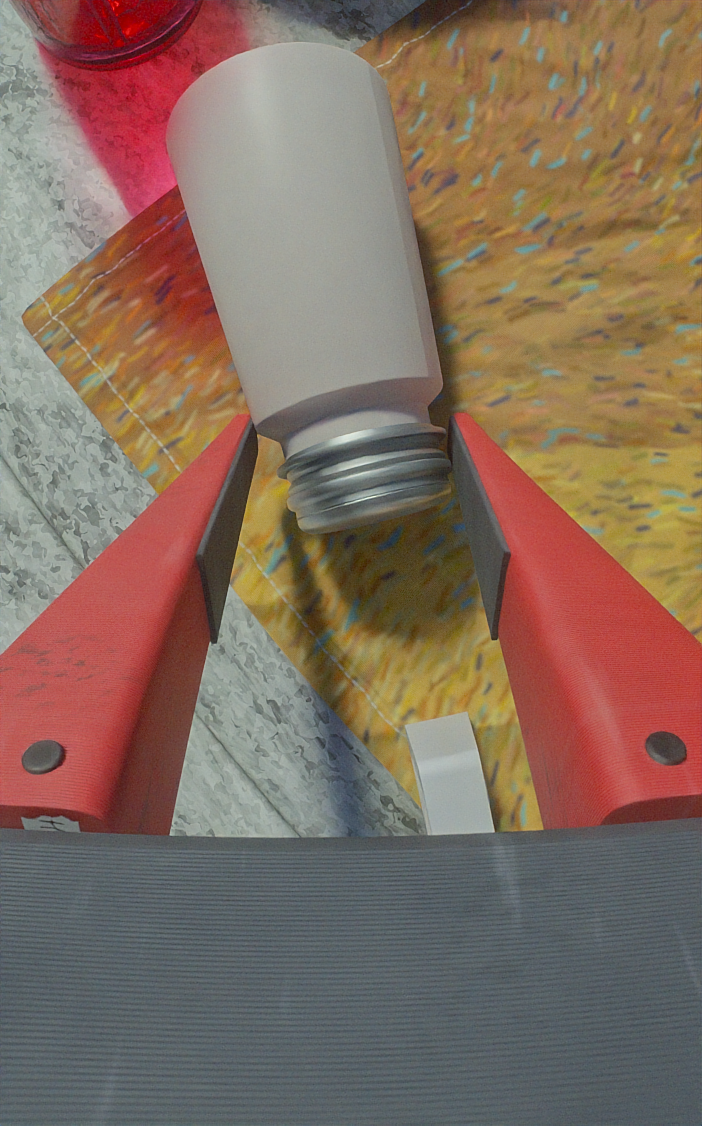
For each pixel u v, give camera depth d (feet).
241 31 0.614
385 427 0.462
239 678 0.591
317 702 0.588
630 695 0.242
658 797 0.204
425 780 0.421
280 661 0.590
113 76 0.617
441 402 0.591
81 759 0.215
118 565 0.321
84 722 0.228
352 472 0.459
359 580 0.588
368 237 0.441
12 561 0.601
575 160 0.596
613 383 0.588
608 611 0.290
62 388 0.605
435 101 0.603
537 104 0.600
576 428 0.587
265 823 0.586
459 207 0.598
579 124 0.598
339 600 0.588
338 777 0.585
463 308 0.594
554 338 0.591
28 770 0.207
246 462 0.477
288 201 0.427
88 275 0.606
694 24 0.598
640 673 0.253
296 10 0.614
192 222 0.483
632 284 0.591
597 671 0.255
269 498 0.593
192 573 0.330
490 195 0.597
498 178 0.598
